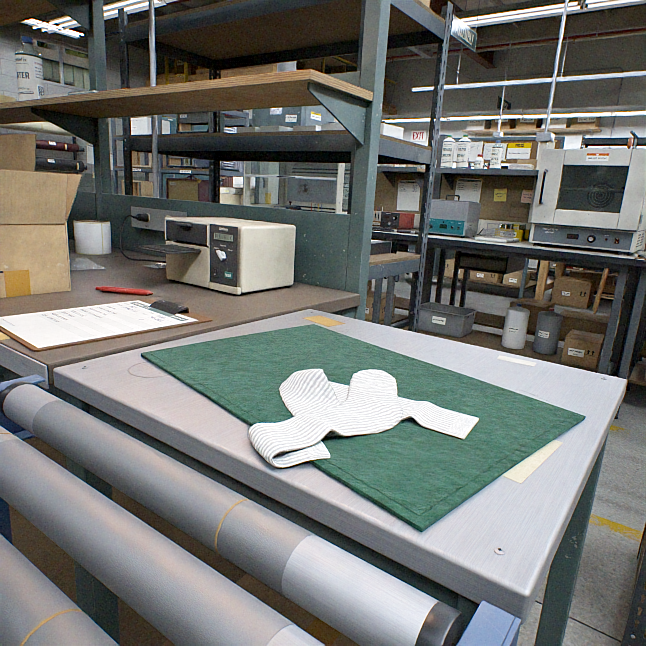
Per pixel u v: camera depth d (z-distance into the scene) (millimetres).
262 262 1242
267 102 1324
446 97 9294
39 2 1848
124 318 933
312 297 1248
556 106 8274
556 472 496
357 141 1262
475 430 565
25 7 1912
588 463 520
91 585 751
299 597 357
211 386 643
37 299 1053
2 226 1021
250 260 1207
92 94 1463
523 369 804
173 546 365
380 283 3623
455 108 9232
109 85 8126
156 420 560
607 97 7844
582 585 1577
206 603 316
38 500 418
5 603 307
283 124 3986
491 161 3543
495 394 676
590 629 1413
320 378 614
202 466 558
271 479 466
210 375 681
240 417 565
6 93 6993
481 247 3090
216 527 404
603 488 2137
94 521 386
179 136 1970
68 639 284
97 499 411
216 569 1290
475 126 8749
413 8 1588
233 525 399
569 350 3186
